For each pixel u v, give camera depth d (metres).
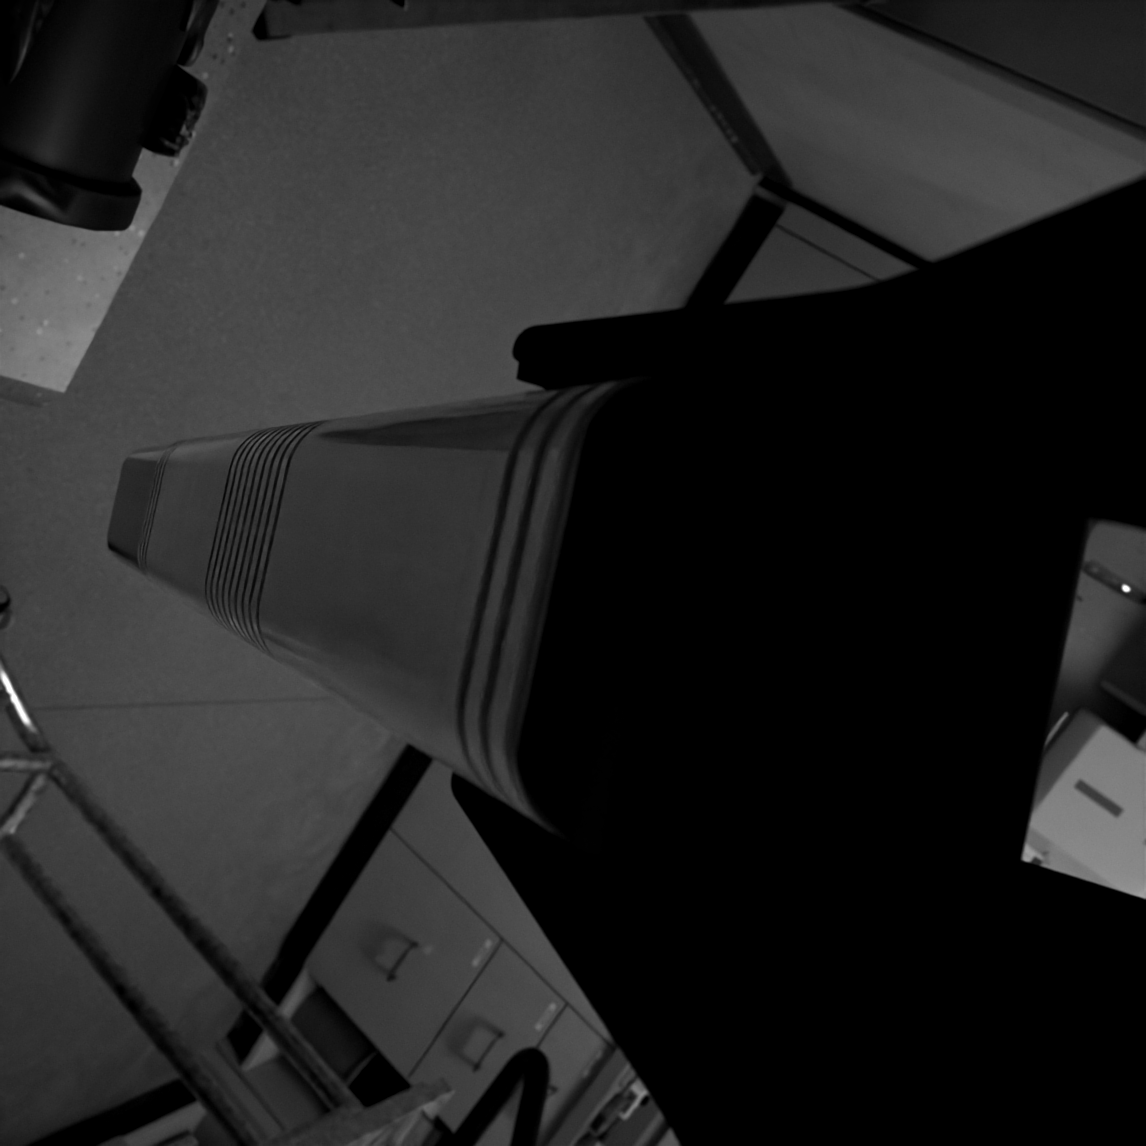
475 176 1.749
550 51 1.713
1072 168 1.408
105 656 1.746
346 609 0.064
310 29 1.198
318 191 1.526
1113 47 1.207
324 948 2.793
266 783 2.356
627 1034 0.056
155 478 0.138
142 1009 1.264
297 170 1.478
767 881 0.064
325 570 0.069
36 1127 2.469
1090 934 0.066
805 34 1.537
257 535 0.087
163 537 0.124
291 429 0.090
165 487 0.129
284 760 2.357
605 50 1.810
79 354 0.313
